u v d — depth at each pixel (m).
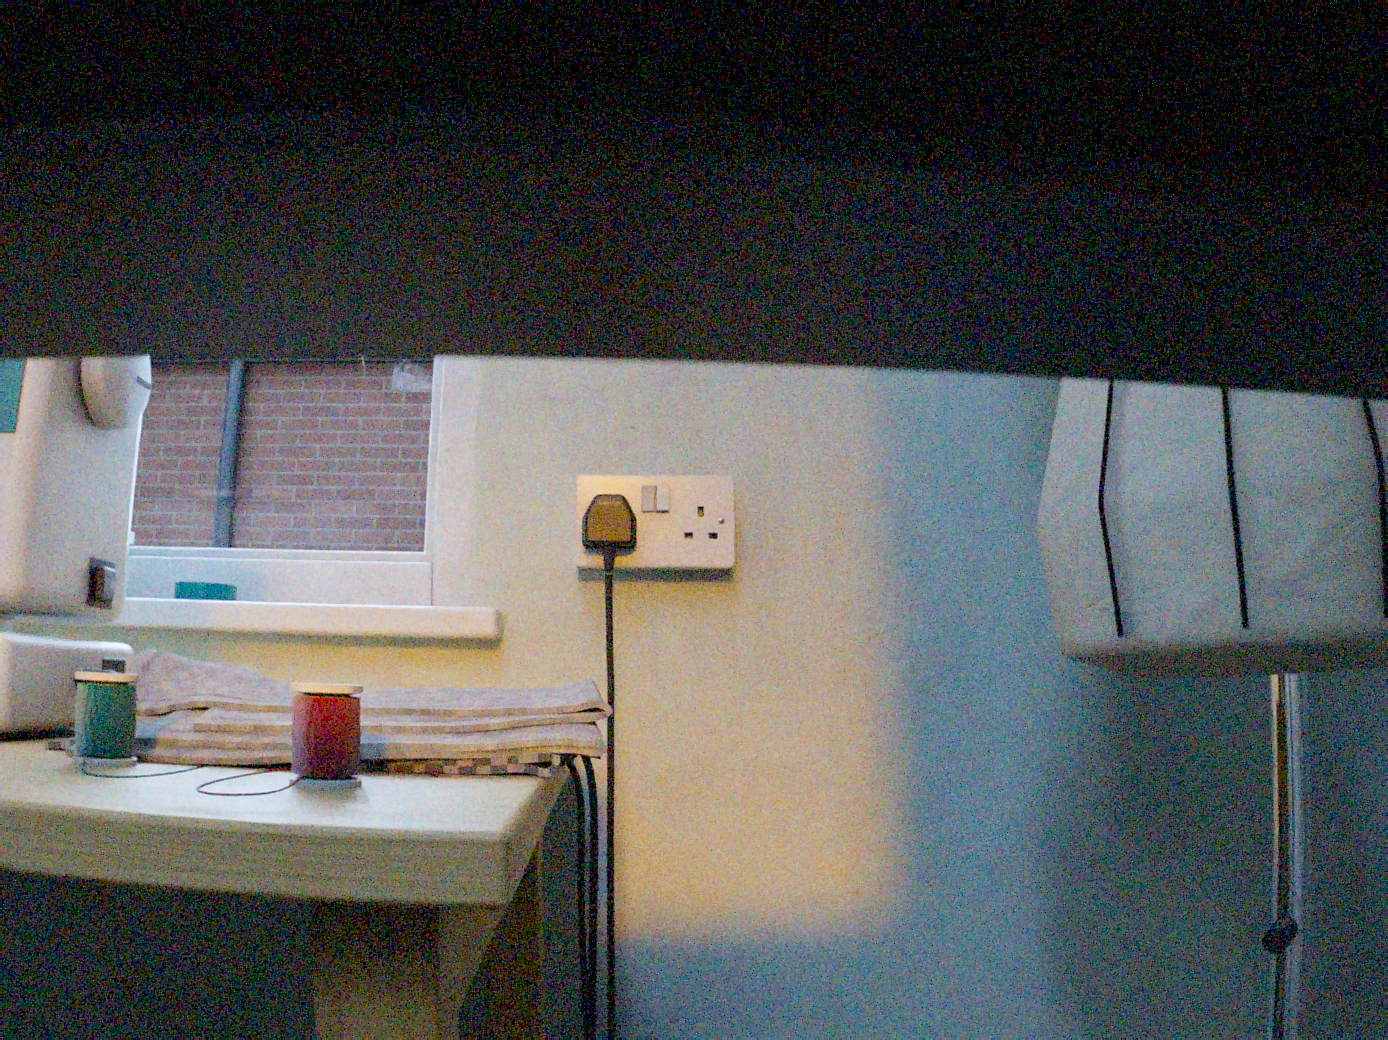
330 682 0.871
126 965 0.800
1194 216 0.063
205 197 0.060
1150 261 0.071
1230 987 0.889
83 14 0.053
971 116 0.058
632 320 0.085
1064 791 0.913
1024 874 0.895
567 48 0.056
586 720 0.511
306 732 0.381
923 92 0.058
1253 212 0.062
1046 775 0.915
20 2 0.053
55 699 0.514
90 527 0.571
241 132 0.053
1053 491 0.688
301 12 0.055
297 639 0.875
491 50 0.055
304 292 0.077
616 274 0.075
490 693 0.554
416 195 0.061
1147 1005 0.880
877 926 0.874
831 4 0.058
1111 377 0.100
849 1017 0.856
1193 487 0.577
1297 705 0.605
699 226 0.067
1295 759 0.599
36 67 0.052
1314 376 0.098
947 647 0.929
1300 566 0.527
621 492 0.892
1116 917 0.894
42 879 0.806
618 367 0.950
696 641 0.909
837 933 0.870
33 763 0.383
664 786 0.882
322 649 0.875
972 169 0.059
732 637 0.913
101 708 0.401
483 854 0.289
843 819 0.890
